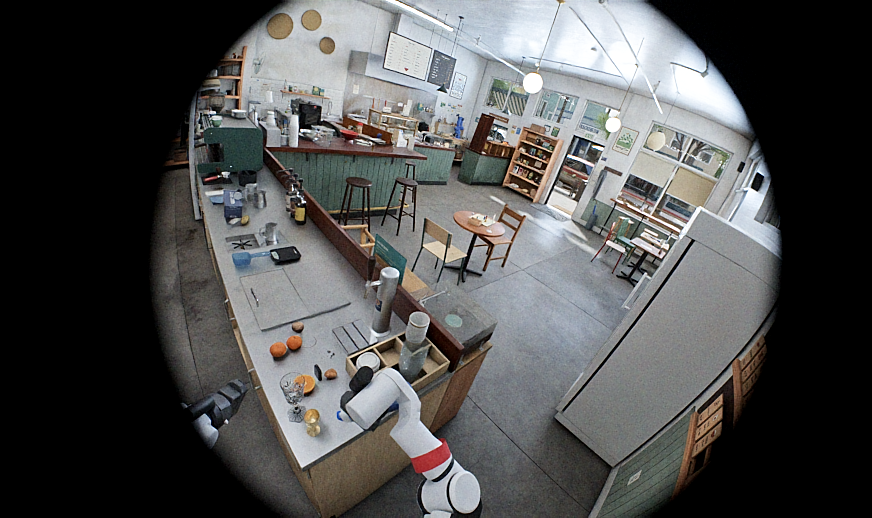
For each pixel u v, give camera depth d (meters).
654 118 5.979
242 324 1.052
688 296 1.382
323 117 6.071
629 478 1.473
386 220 4.359
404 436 0.536
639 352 1.610
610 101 6.537
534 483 1.666
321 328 1.173
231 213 1.629
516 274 4.063
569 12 3.281
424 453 0.535
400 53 4.883
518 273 4.108
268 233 1.555
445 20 5.473
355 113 6.648
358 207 4.064
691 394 1.432
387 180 4.175
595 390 1.850
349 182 3.201
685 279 1.380
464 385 1.669
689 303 1.384
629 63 4.335
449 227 4.840
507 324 3.017
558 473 1.760
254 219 1.718
